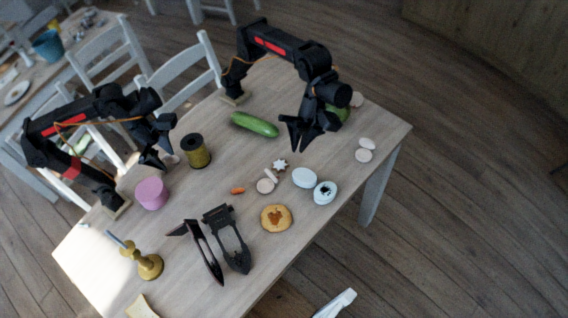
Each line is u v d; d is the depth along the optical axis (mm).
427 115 1754
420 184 1672
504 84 1710
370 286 1615
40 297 1953
